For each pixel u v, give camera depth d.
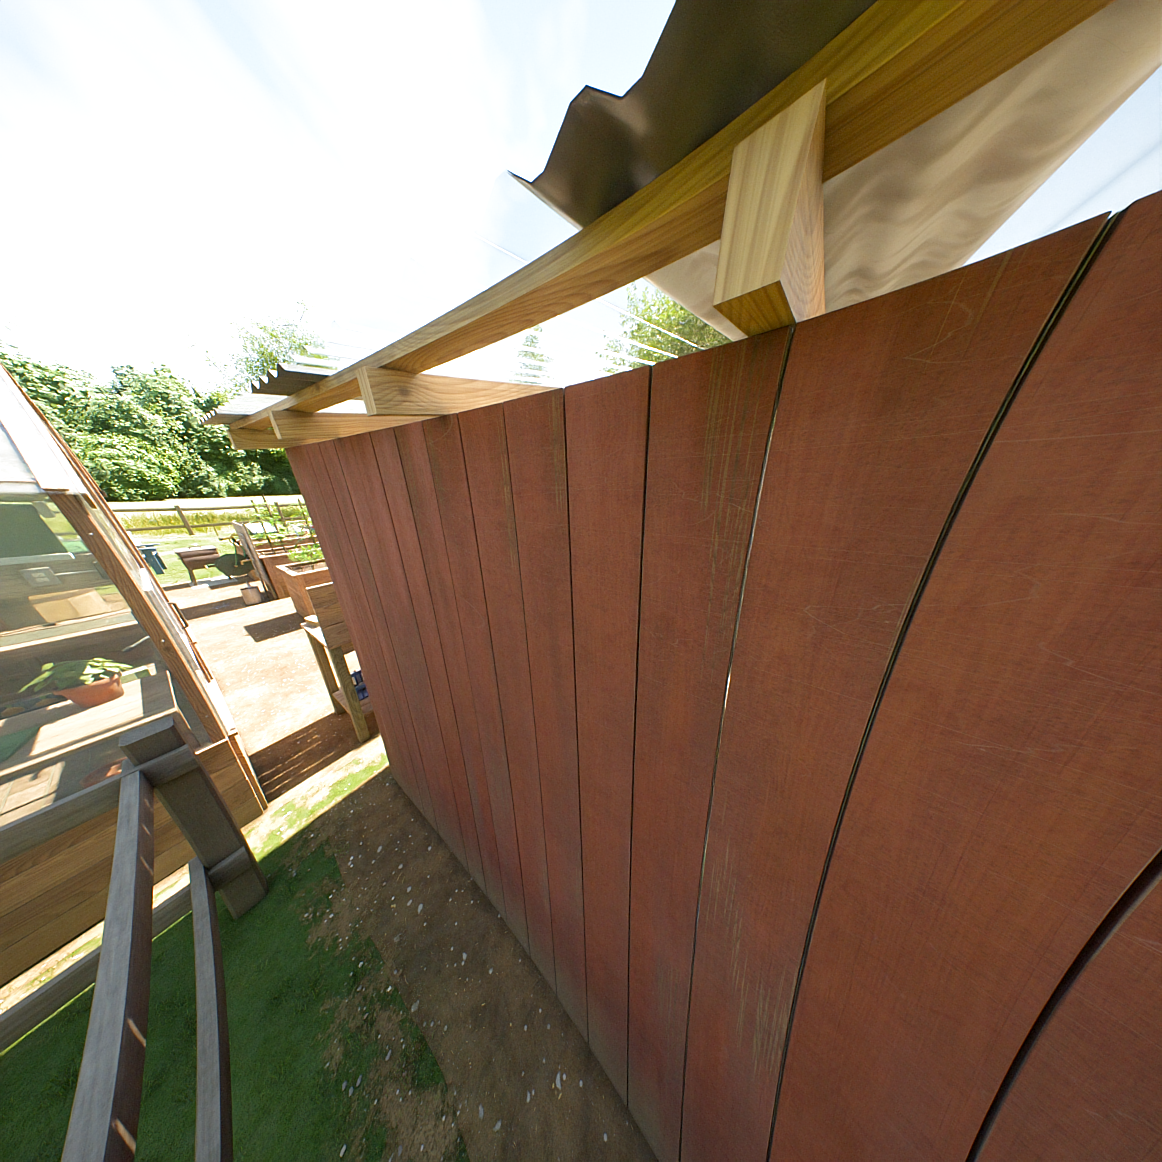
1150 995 0.318
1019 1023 0.376
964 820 0.341
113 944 0.772
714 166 0.230
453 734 1.181
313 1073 1.161
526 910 1.204
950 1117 0.452
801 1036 0.557
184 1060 1.229
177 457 30.954
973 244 0.505
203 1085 0.964
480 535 0.709
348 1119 1.092
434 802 1.605
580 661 0.624
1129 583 0.250
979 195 0.399
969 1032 0.406
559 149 0.227
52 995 1.189
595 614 0.561
